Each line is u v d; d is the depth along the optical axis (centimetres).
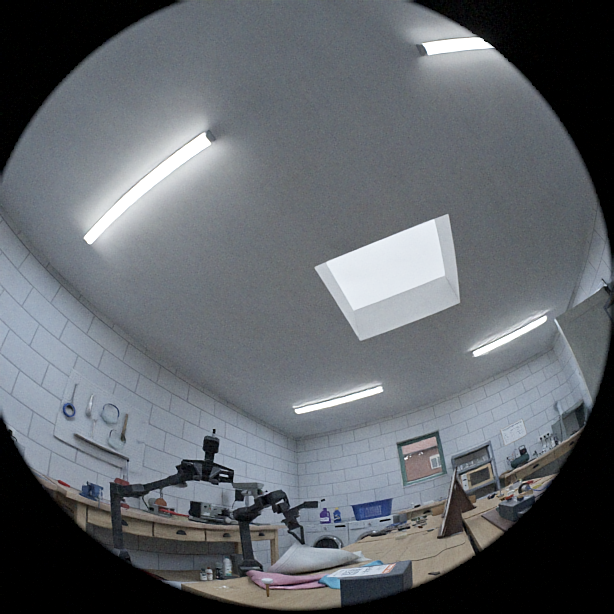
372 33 88.8
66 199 141.4
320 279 206.4
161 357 275.0
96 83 91.6
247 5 76.1
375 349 274.0
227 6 75.1
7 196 123.0
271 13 81.1
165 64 95.4
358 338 259.2
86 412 164.8
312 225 174.4
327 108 122.5
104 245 173.2
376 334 257.5
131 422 205.0
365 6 76.2
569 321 171.9
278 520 314.2
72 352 178.6
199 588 30.2
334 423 424.1
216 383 313.8
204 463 67.5
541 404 281.8
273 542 209.9
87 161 126.4
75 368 175.9
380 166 146.3
